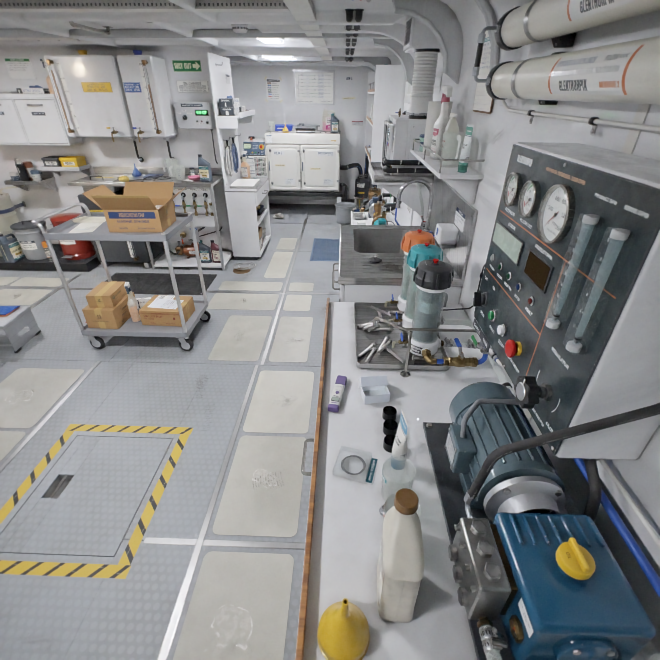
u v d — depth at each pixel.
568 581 0.588
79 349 2.806
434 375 1.281
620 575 0.596
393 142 2.230
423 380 1.258
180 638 1.326
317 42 2.915
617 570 0.602
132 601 1.423
